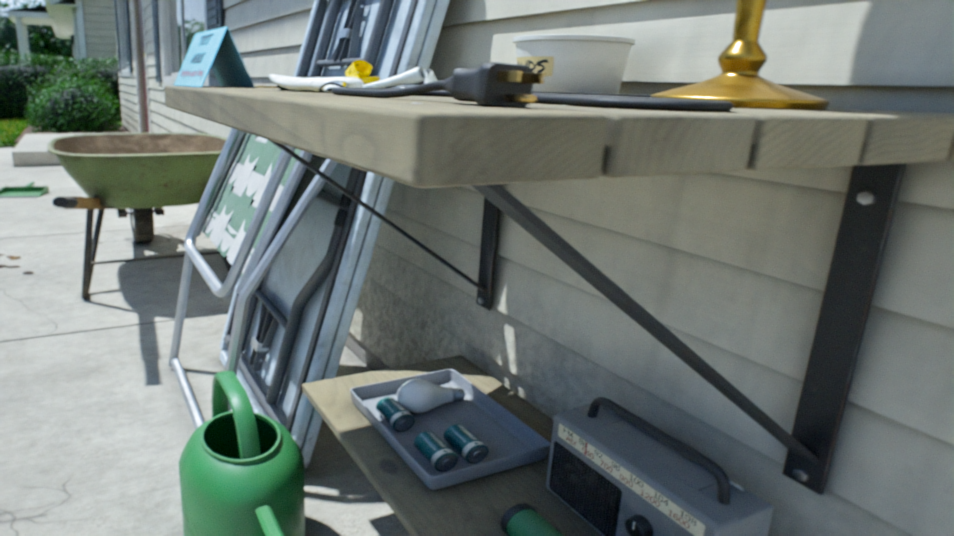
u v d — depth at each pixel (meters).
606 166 0.292
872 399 0.571
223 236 1.366
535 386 1.014
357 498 1.134
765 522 0.605
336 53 1.327
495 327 1.112
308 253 1.319
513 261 1.055
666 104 0.332
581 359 0.927
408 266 1.397
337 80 0.561
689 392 0.752
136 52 6.445
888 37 0.537
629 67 0.788
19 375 1.561
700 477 0.647
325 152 0.331
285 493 0.891
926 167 0.521
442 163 0.249
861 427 0.589
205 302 2.112
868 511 0.593
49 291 2.174
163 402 1.452
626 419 0.751
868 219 0.549
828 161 0.359
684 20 0.718
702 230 0.717
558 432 0.764
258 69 2.322
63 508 1.085
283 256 1.444
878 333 0.569
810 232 0.612
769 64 0.629
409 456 0.821
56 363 1.632
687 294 0.746
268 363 1.397
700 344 0.741
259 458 0.897
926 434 0.545
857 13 0.559
